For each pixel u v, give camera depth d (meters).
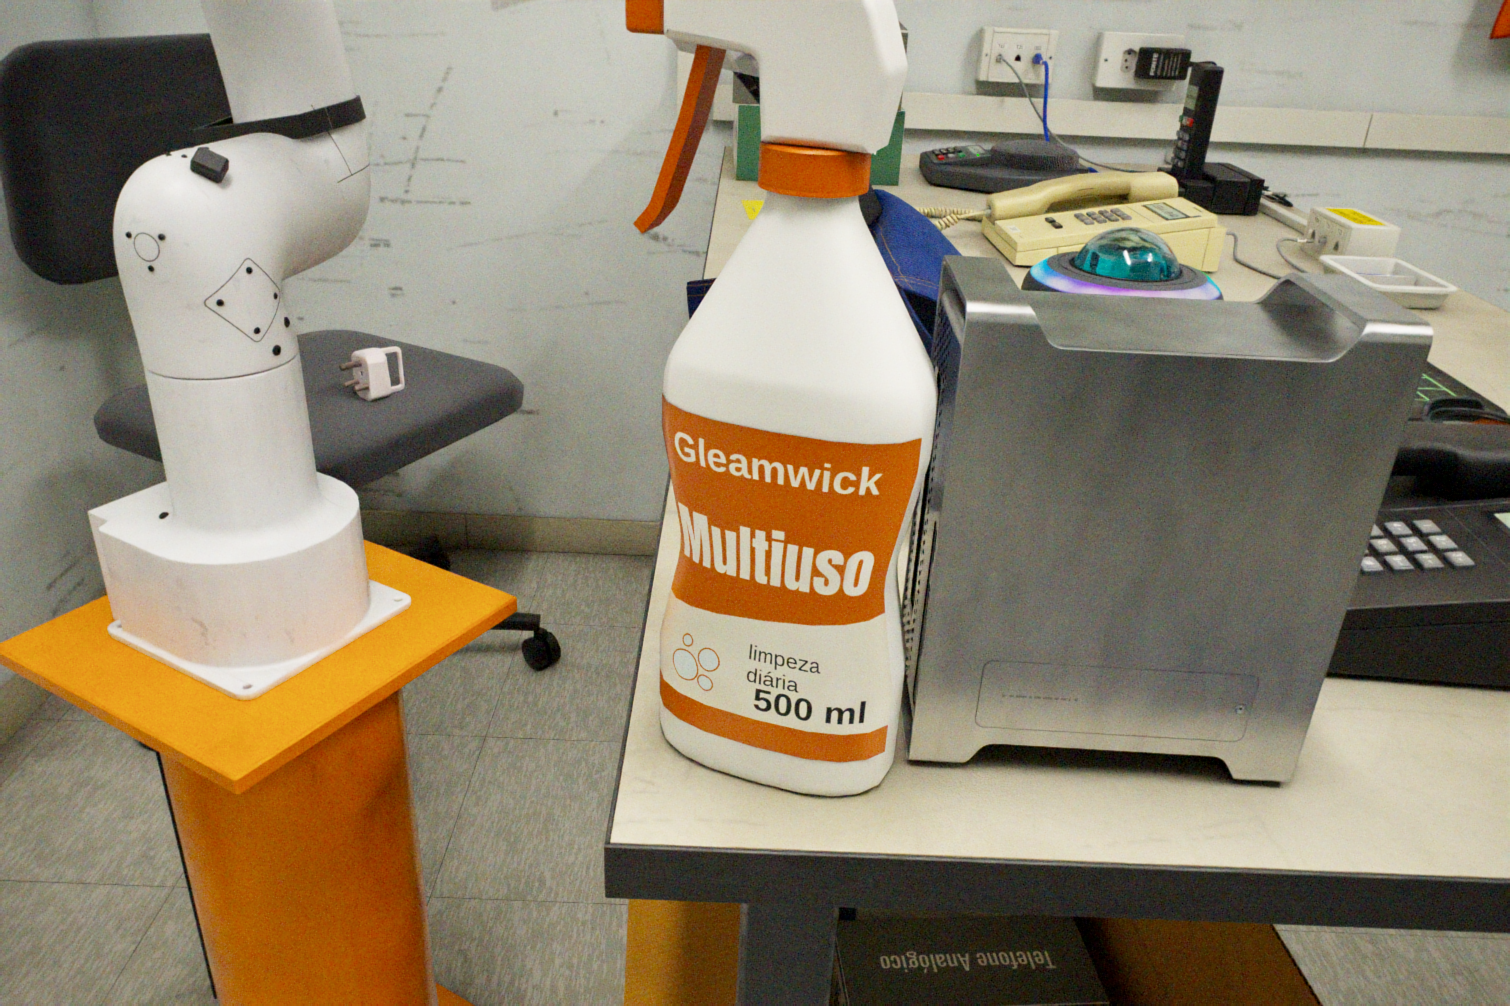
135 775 1.500
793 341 0.344
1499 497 0.551
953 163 1.501
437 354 1.669
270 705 0.631
